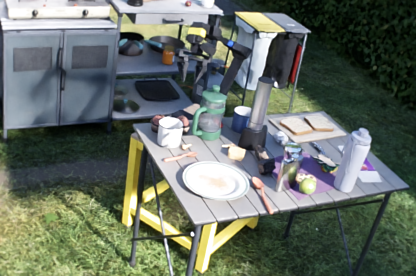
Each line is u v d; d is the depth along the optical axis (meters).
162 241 2.588
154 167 3.128
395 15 4.404
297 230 2.843
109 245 2.503
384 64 4.651
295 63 3.901
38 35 2.820
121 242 2.525
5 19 2.843
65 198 2.728
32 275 2.238
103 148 3.209
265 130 2.063
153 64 3.342
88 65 3.039
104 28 3.052
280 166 1.810
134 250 2.352
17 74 2.884
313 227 2.876
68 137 3.246
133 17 3.060
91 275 2.297
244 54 2.315
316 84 4.615
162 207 2.823
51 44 2.883
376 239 2.834
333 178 1.990
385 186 2.003
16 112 2.995
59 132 3.254
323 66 4.999
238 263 2.549
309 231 2.839
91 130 3.350
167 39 3.689
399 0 4.369
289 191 1.870
